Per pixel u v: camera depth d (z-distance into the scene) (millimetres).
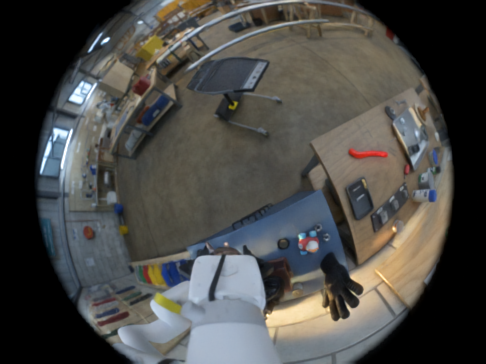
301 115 1403
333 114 1264
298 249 490
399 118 319
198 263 167
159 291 1024
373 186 415
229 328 55
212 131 1788
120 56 3129
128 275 2115
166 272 944
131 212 2500
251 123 1605
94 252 1486
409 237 209
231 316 69
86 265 997
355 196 447
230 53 1894
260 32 1131
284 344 198
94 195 2173
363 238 409
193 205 1794
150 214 2161
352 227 440
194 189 1806
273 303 293
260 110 1579
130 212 2524
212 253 242
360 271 361
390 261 232
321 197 480
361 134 446
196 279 129
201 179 1778
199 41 2077
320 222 472
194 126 1917
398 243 271
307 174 1131
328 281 304
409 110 257
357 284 180
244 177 1579
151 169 2229
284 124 1467
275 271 416
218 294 98
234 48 1885
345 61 1137
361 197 434
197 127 1893
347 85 1171
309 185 1333
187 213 1823
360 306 182
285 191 1415
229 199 1620
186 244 1804
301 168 1375
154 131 2338
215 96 1847
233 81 908
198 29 987
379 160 405
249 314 75
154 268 1003
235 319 66
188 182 1853
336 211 1010
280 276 408
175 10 1962
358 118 450
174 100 1869
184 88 2170
